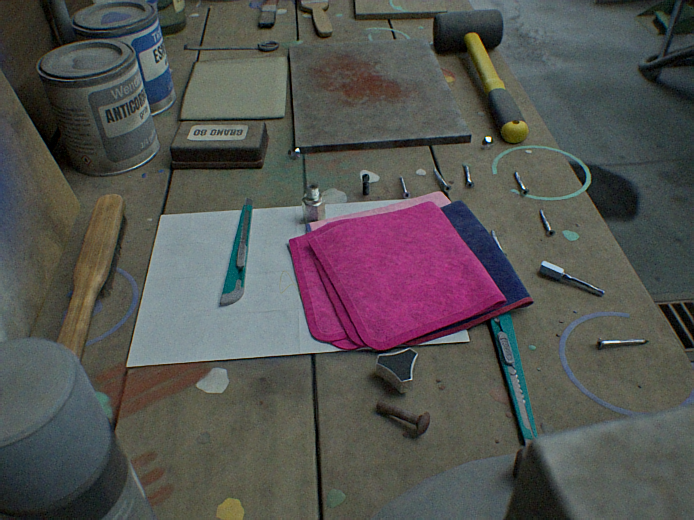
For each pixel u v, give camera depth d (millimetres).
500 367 529
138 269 628
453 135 780
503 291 571
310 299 582
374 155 773
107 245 602
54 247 632
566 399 503
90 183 742
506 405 500
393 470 460
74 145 729
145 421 496
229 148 739
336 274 588
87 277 568
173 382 524
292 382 521
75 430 279
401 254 594
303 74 914
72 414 275
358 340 540
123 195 722
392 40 996
